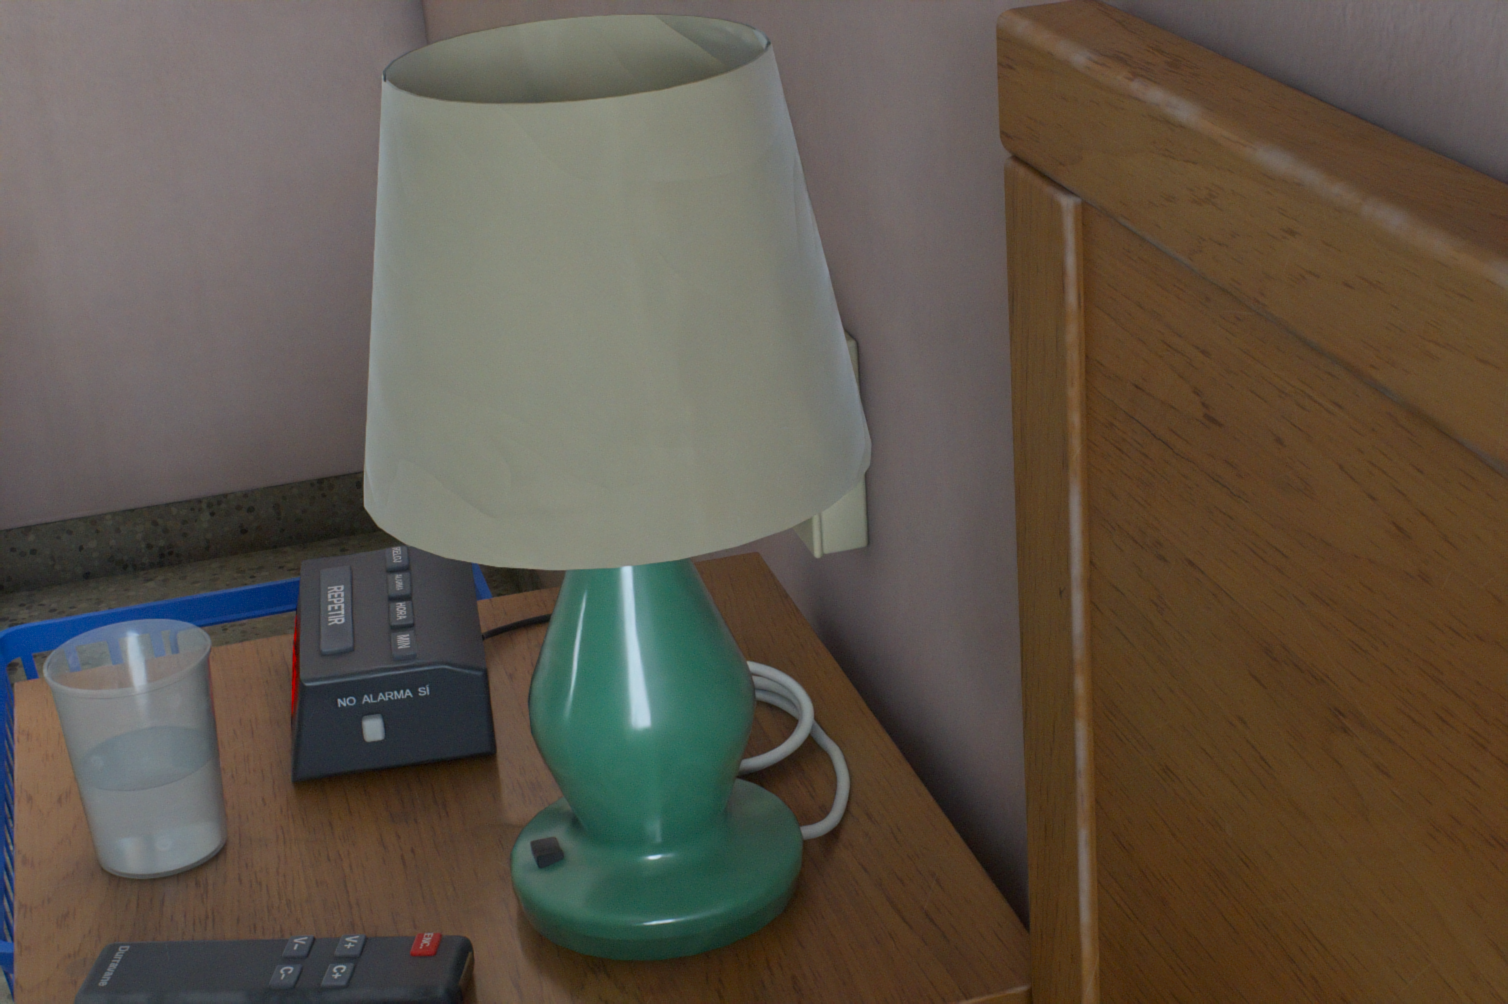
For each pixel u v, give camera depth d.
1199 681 0.794
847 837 1.141
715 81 0.925
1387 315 0.620
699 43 1.032
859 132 1.200
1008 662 1.113
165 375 2.816
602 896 1.062
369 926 1.100
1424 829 0.660
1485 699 0.617
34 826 1.205
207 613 2.064
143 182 2.733
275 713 1.297
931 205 1.110
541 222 0.915
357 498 2.923
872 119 1.175
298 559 2.883
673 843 1.072
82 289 2.757
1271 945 0.773
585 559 0.942
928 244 1.124
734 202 0.935
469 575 1.315
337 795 1.211
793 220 0.965
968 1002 1.017
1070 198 0.823
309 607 1.275
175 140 2.727
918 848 1.128
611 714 1.034
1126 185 0.768
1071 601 0.880
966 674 1.178
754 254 0.944
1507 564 0.596
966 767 1.204
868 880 1.106
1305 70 0.742
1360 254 0.628
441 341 0.942
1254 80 0.739
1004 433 1.065
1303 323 0.666
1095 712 0.893
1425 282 0.599
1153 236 0.754
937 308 1.127
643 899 1.058
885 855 1.124
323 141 2.770
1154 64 0.766
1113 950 0.917
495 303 0.927
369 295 2.845
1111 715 0.877
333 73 2.746
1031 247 0.859
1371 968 0.706
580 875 1.076
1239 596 0.752
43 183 2.706
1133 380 0.805
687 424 0.937
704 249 0.929
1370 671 0.675
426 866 1.144
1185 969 0.849
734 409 0.944
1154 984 0.881
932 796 1.271
